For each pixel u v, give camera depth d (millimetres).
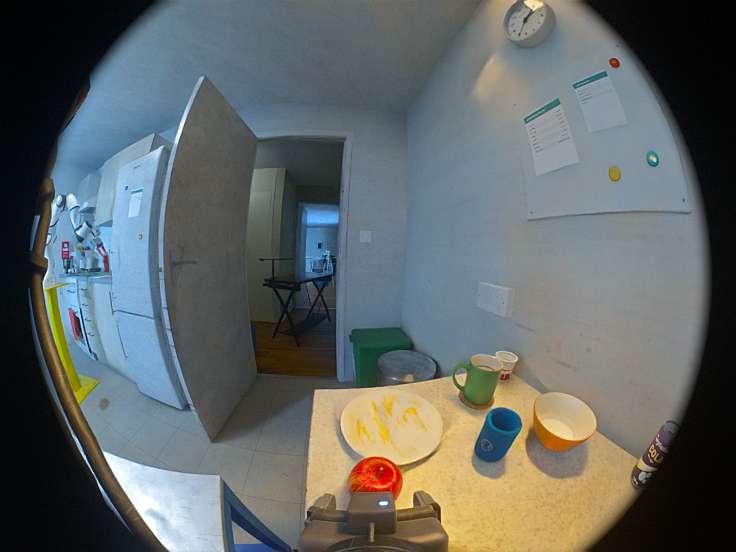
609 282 207
